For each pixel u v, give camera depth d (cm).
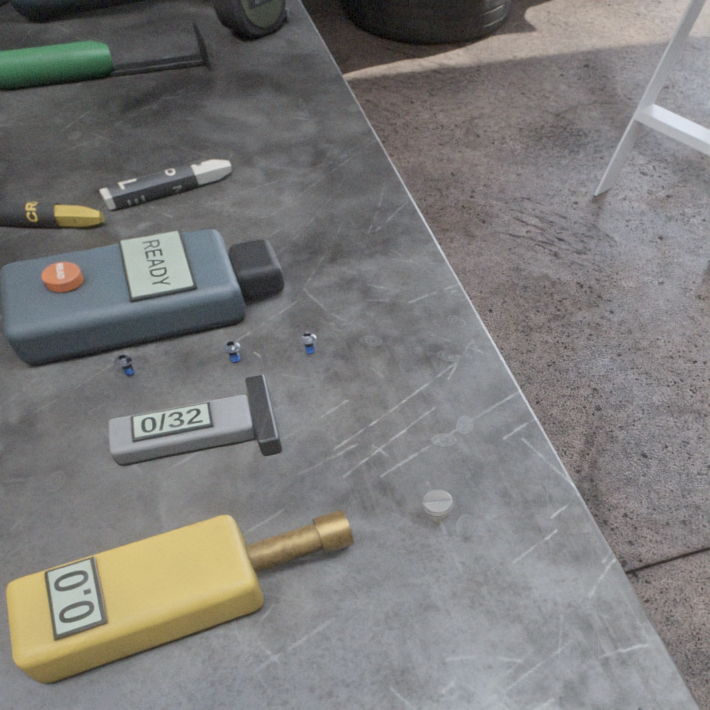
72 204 49.3
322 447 37.2
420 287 45.2
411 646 30.7
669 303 184.9
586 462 152.3
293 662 30.1
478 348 42.0
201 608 29.1
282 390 39.5
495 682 29.9
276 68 62.4
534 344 173.8
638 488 148.6
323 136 55.8
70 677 29.4
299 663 30.1
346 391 39.6
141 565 29.6
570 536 34.4
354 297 44.4
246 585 29.4
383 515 34.7
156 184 49.1
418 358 41.4
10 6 68.3
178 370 40.2
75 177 51.3
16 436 36.9
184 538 30.5
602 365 170.2
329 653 30.4
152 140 54.7
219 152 54.0
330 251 47.1
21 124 55.5
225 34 66.2
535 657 30.6
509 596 32.3
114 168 52.2
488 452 37.3
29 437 36.9
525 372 168.0
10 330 37.7
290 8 70.1
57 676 28.6
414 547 33.7
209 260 41.5
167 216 48.9
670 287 188.8
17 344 38.2
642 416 160.8
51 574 29.0
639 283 189.4
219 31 66.5
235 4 62.0
